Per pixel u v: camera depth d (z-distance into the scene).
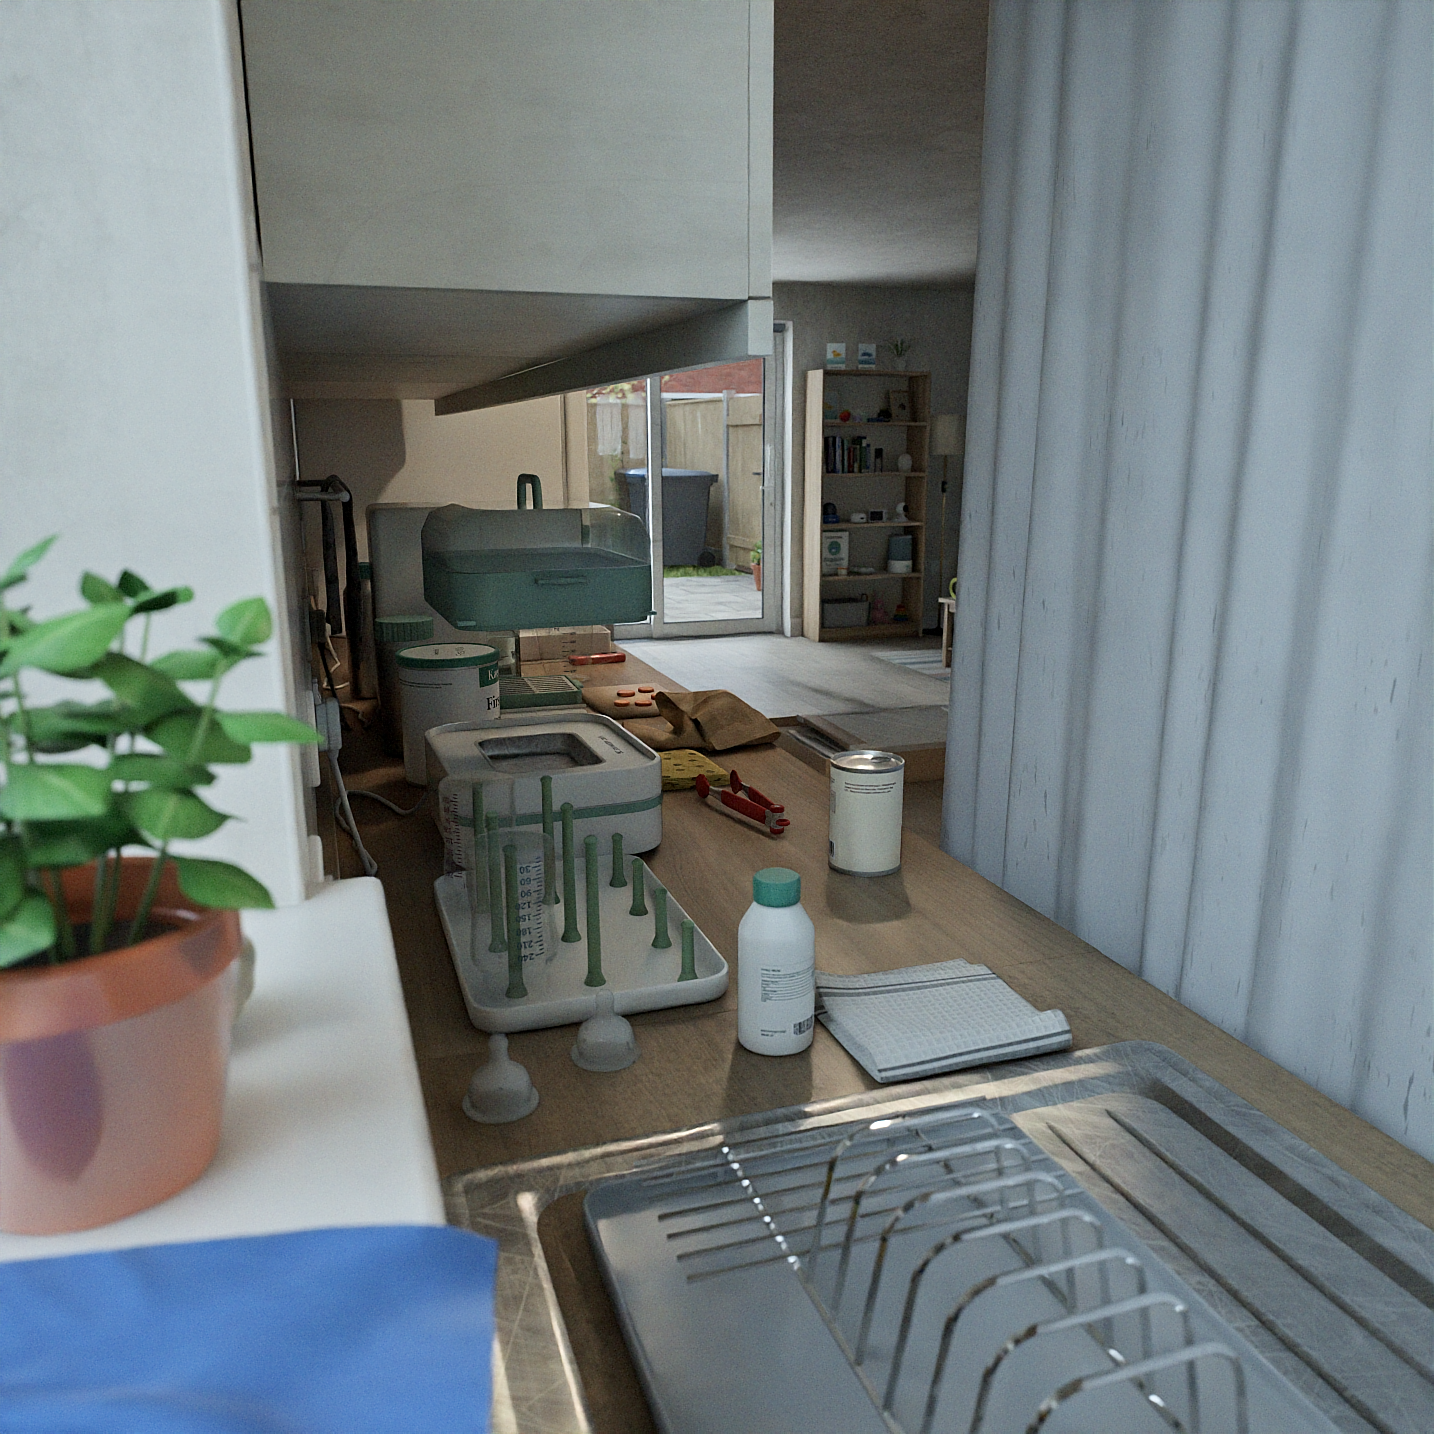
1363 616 0.820
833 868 1.202
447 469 2.723
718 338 0.852
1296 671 0.885
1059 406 1.124
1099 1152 0.731
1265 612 0.909
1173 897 1.038
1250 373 0.902
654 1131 0.747
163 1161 0.317
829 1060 0.832
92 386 0.463
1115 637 1.075
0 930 0.274
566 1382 0.545
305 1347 0.269
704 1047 0.851
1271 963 0.918
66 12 0.434
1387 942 0.814
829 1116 0.759
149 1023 0.301
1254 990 0.945
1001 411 1.219
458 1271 0.296
